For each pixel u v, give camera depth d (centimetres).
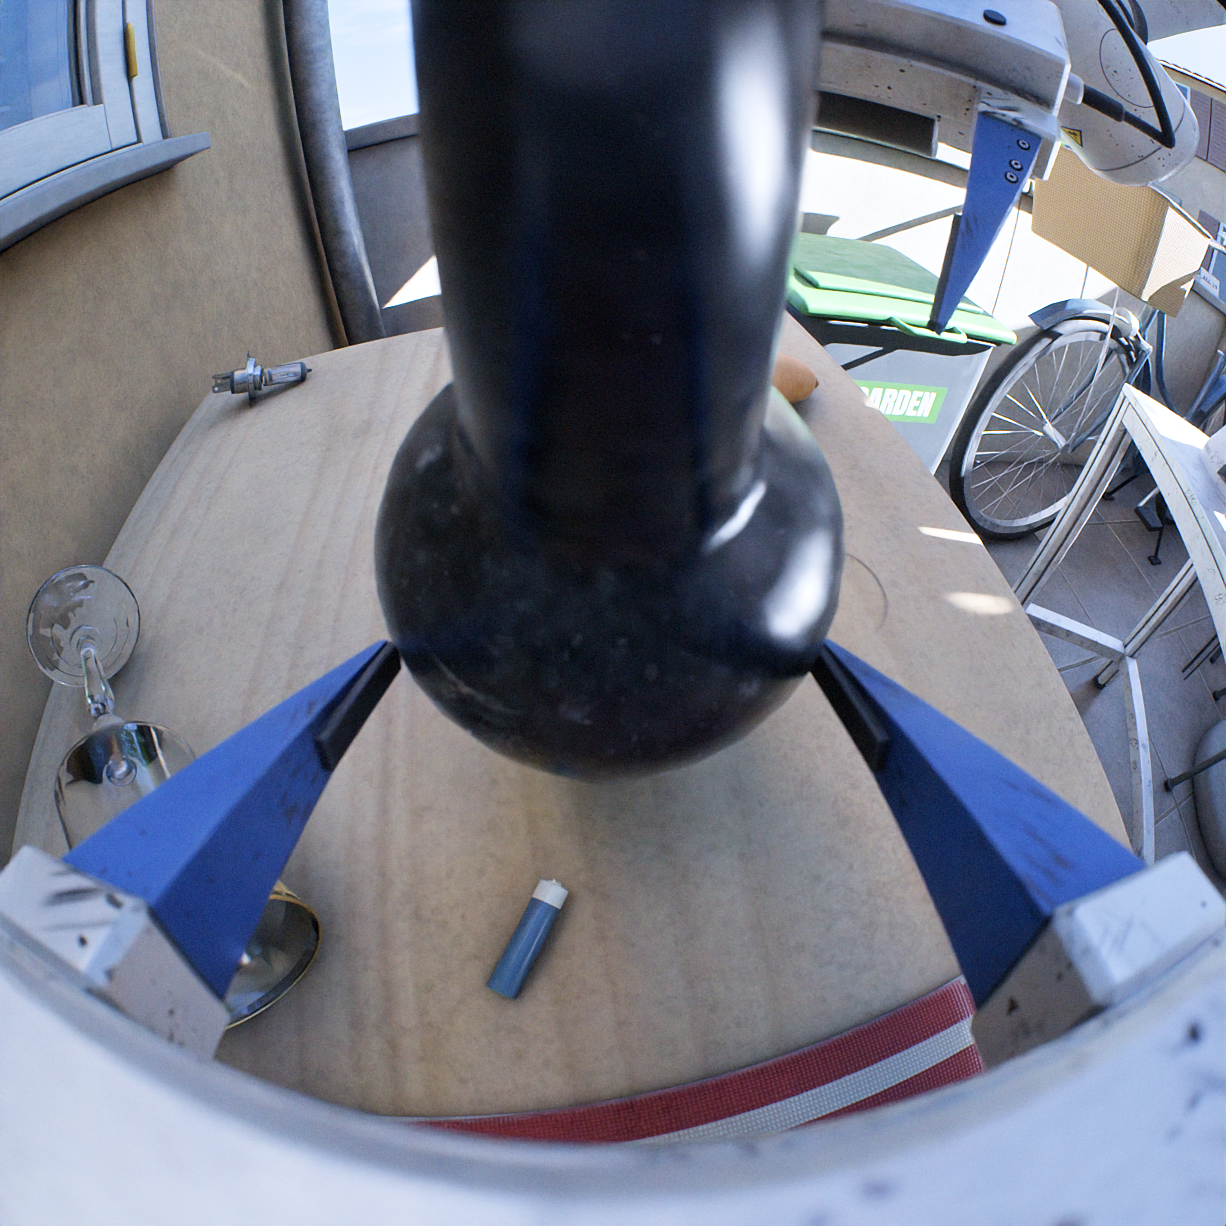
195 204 37.5
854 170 79.8
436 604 6.7
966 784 5.2
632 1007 15.3
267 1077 12.7
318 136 55.0
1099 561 121.3
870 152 76.0
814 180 82.4
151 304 34.7
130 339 32.7
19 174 12.3
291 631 25.1
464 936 16.9
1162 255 43.1
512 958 15.5
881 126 10.7
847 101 10.3
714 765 20.7
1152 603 110.9
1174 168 8.2
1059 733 20.1
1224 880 58.4
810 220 89.9
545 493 5.1
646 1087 13.5
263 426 37.8
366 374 41.3
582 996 15.6
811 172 81.0
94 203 22.1
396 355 43.1
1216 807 64.8
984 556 27.0
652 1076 13.8
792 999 15.1
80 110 14.7
